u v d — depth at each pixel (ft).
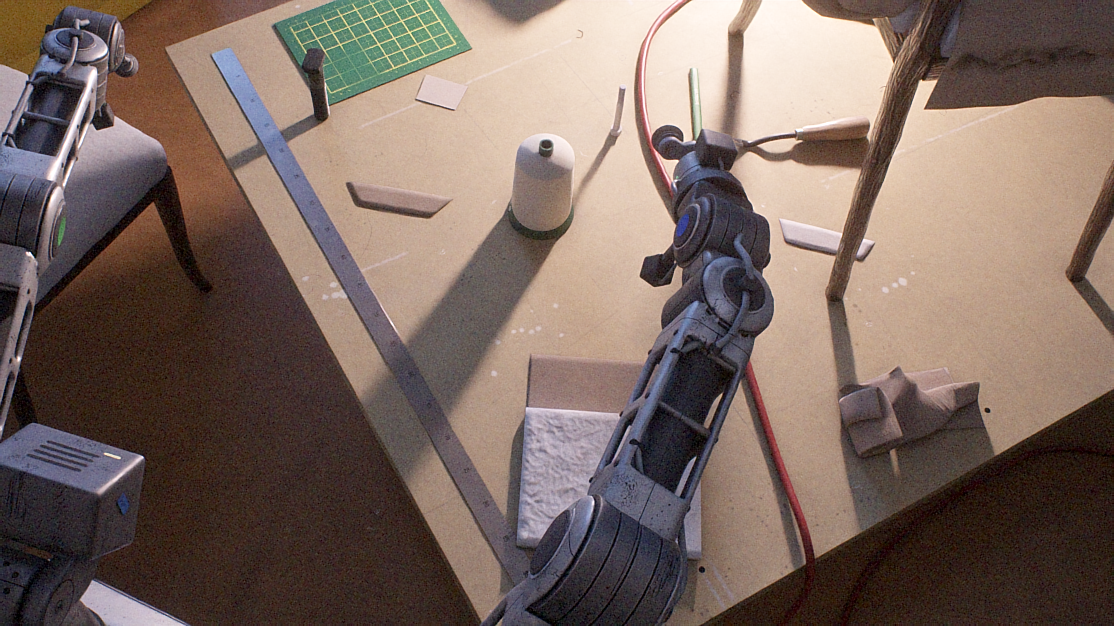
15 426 8.044
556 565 3.004
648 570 3.017
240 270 8.693
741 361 3.417
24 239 4.155
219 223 8.872
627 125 6.115
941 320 5.665
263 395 8.239
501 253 5.719
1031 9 4.470
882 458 5.317
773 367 5.503
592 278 5.679
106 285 8.580
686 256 3.660
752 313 3.456
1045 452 8.332
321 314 5.516
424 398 5.338
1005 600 7.823
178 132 9.238
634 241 5.788
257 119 6.012
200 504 7.852
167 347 8.374
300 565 7.694
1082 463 8.308
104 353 8.329
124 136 7.250
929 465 5.313
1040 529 8.065
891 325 5.639
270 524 7.812
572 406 5.348
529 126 6.082
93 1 9.338
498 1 6.464
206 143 9.203
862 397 5.267
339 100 6.089
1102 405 8.526
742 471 5.254
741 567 5.050
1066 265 5.844
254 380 8.288
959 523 8.055
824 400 5.437
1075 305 5.740
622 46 6.359
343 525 7.833
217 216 8.900
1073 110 6.299
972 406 5.441
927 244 5.863
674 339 3.389
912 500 5.231
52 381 8.211
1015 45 4.546
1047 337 5.650
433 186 5.880
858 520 5.175
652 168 5.997
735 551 5.082
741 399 5.418
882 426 5.207
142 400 8.177
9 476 2.819
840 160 6.077
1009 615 7.778
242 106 6.045
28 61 9.203
